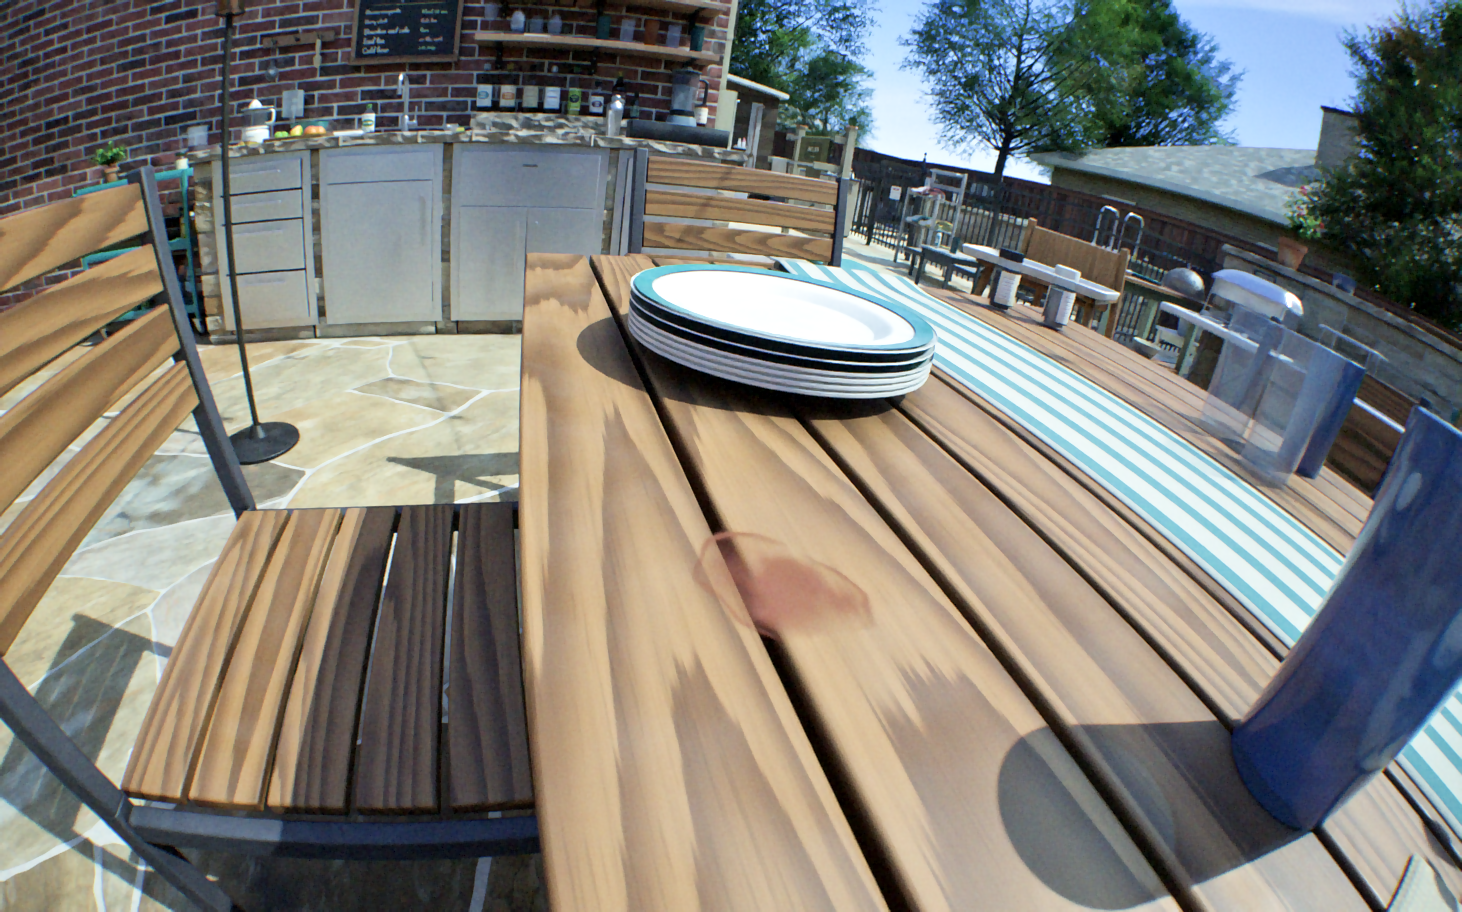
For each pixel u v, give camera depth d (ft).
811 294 1.781
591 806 0.474
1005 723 0.598
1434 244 10.885
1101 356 2.515
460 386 7.094
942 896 0.415
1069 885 0.413
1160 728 0.584
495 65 8.558
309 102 7.855
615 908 0.392
